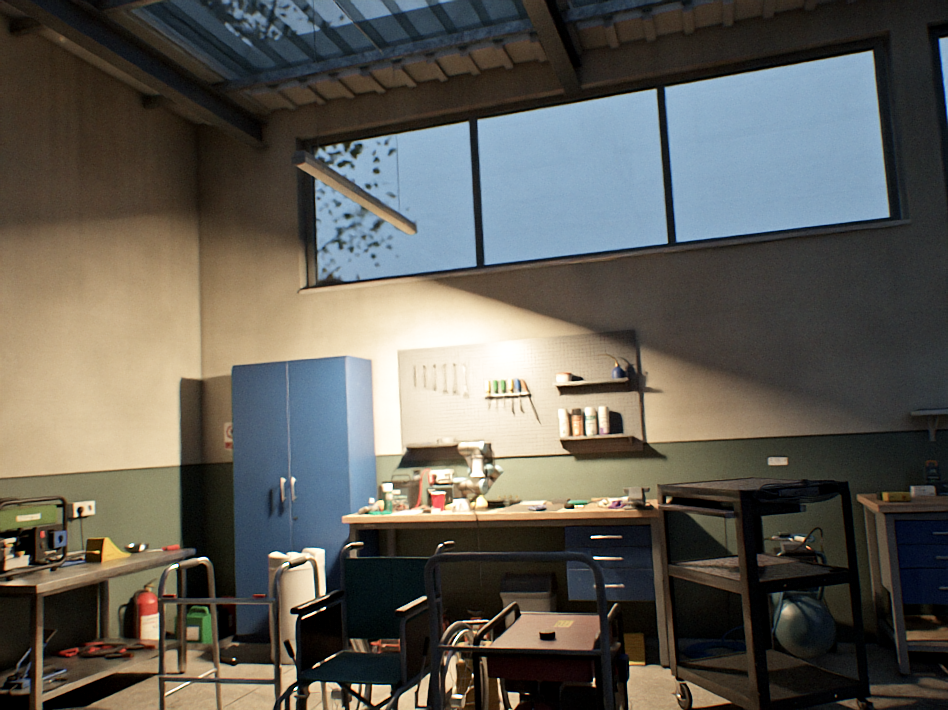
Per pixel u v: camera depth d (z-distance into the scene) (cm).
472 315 566.1
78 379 509.1
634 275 534.2
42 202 492.9
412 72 577.4
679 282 525.0
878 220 499.1
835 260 497.7
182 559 490.8
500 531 547.4
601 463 530.6
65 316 503.1
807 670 365.9
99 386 525.8
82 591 499.0
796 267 504.2
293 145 621.4
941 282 479.2
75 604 493.0
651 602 514.0
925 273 482.1
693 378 517.4
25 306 474.6
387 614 327.4
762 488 333.6
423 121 598.0
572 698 260.7
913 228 486.1
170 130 617.2
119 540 532.2
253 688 447.1
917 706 368.2
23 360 470.2
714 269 519.0
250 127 614.9
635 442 522.8
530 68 568.1
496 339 559.4
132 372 556.2
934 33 498.4
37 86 496.6
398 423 576.3
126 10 461.5
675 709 379.2
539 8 443.9
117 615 525.5
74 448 501.7
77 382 508.2
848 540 346.8
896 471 478.1
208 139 645.6
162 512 574.4
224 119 572.4
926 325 479.7
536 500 541.7
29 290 478.3
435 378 566.1
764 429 502.0
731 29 528.2
